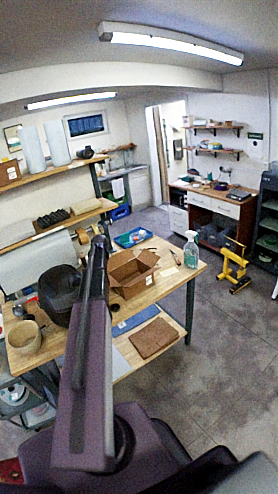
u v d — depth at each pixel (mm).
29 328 918
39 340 838
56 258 1150
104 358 404
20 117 2958
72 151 3700
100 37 775
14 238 947
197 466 275
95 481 272
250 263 2475
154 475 277
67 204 1255
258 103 1845
